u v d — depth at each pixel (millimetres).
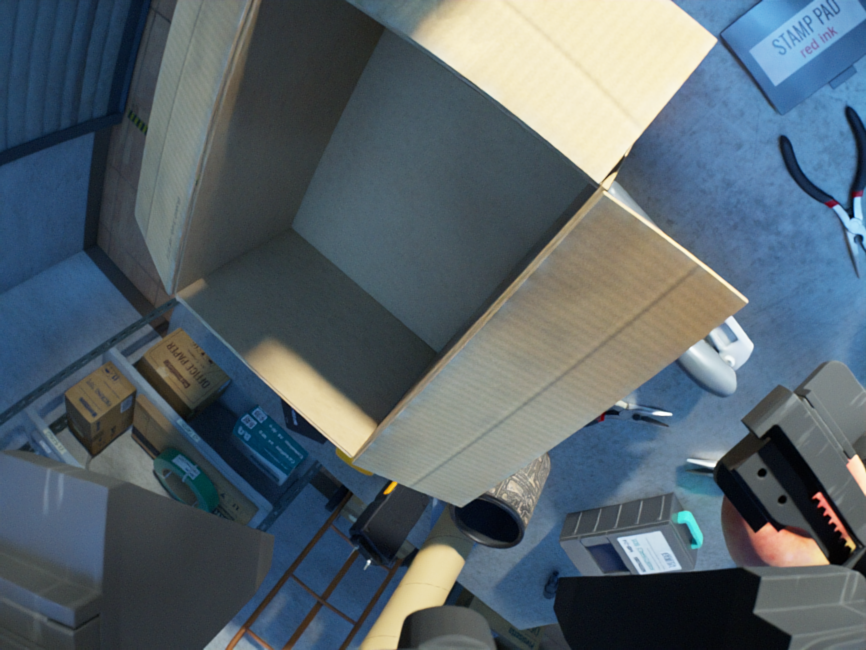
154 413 1760
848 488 121
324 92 391
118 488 69
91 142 1858
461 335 356
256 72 299
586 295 261
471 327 314
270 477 2108
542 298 267
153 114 371
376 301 544
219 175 355
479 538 513
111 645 66
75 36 1329
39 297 2085
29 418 1460
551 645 2370
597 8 214
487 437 362
